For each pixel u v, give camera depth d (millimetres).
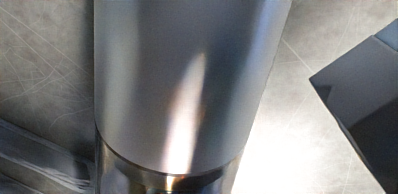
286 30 140
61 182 216
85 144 195
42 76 175
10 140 189
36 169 214
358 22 133
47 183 219
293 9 135
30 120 193
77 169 203
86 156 200
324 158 169
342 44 138
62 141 197
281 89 154
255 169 181
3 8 159
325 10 133
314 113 157
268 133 167
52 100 182
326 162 170
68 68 170
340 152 165
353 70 50
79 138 193
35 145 191
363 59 51
